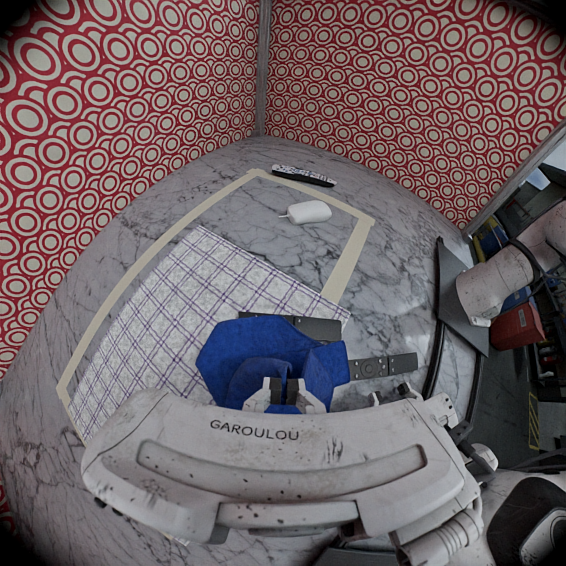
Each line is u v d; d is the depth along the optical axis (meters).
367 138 0.526
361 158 0.620
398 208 0.495
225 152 0.584
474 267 0.293
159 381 0.199
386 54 0.181
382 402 0.221
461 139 0.273
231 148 0.610
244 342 0.240
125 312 0.241
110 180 0.282
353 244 0.377
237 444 0.055
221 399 0.194
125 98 0.151
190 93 0.298
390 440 0.053
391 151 0.513
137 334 0.228
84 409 0.117
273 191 0.446
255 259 0.326
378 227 0.422
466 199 0.426
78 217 0.232
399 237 0.416
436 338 0.275
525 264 0.122
